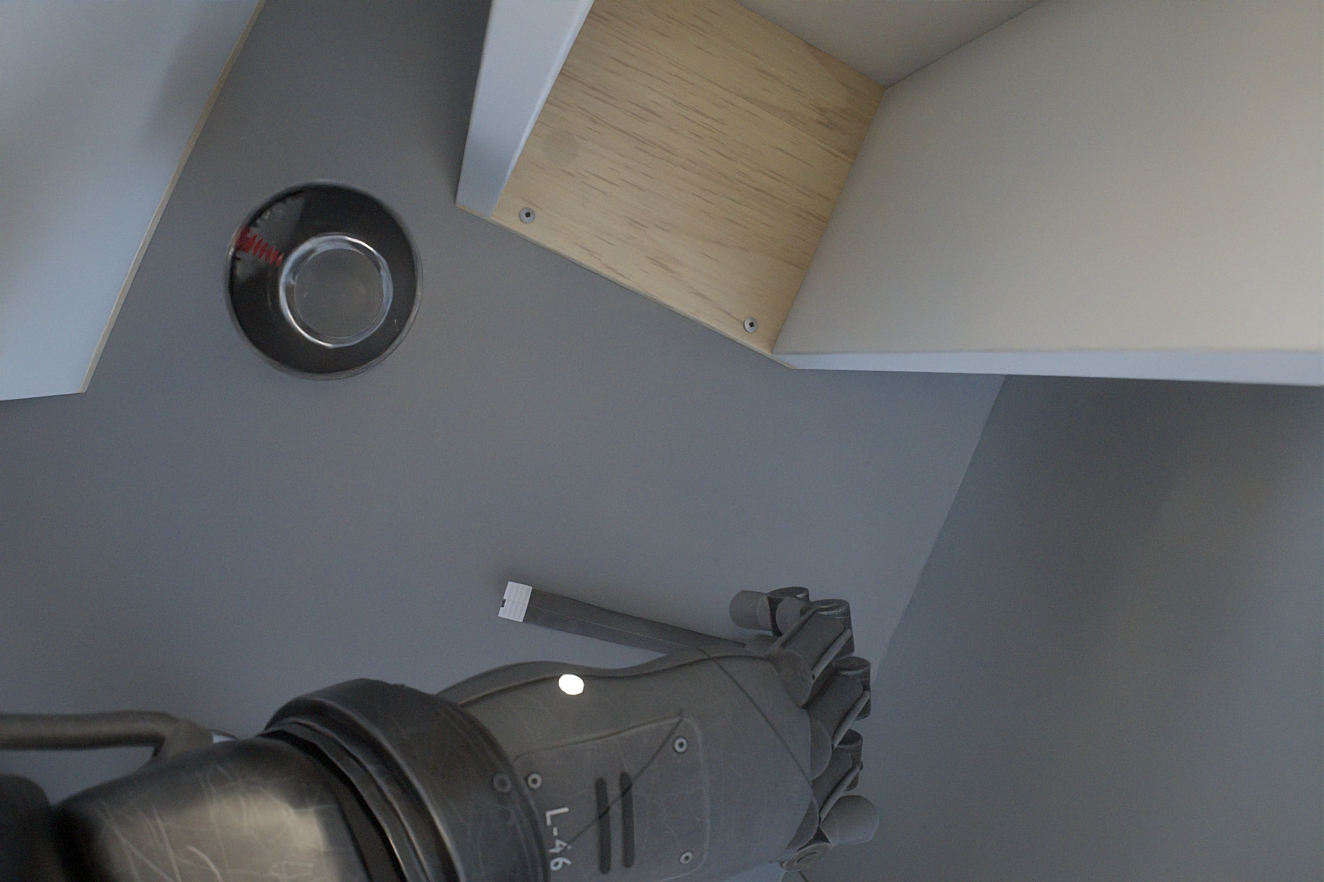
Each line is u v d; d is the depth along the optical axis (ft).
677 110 1.044
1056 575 1.967
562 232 1.028
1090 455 2.019
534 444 1.066
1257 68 0.495
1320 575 1.373
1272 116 0.471
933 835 1.973
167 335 0.973
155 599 0.990
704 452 1.108
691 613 1.120
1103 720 1.678
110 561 0.977
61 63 0.599
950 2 0.863
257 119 0.975
